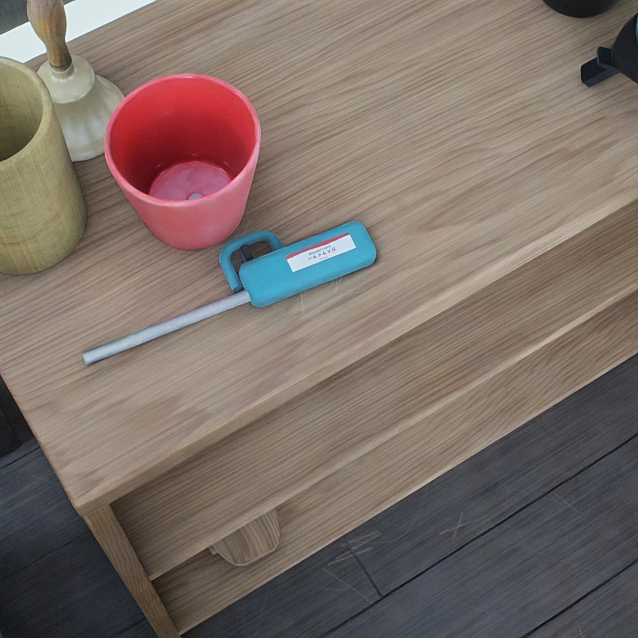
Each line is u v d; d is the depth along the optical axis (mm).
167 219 814
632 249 1278
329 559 1513
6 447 1538
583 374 1541
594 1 958
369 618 1483
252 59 957
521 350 1226
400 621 1482
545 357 1550
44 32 813
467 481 1560
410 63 959
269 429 1184
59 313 859
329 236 865
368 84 949
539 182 914
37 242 836
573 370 1543
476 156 923
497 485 1559
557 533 1533
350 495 1466
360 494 1467
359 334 857
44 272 873
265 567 1427
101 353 831
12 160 747
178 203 789
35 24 807
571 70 960
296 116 935
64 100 874
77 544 1514
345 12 979
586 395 1615
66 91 873
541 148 927
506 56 964
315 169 915
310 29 971
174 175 900
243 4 981
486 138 930
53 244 851
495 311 1244
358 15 978
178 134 880
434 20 978
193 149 897
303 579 1502
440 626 1480
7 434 1508
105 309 861
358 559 1515
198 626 1474
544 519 1541
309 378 848
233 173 895
